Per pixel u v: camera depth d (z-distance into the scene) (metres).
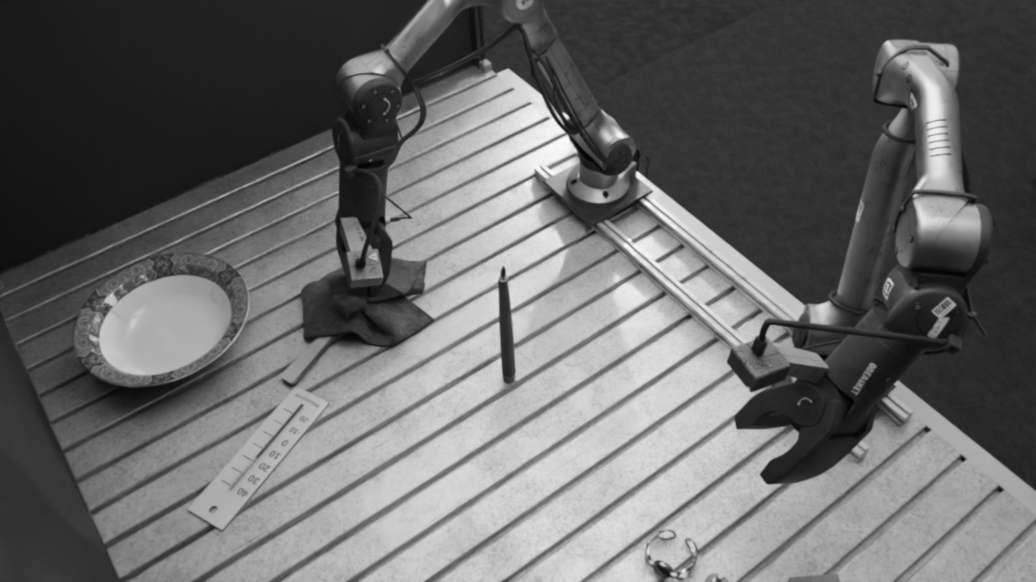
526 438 1.198
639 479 1.154
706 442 1.203
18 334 1.334
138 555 1.096
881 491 1.136
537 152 1.592
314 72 1.554
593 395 1.243
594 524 1.114
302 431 1.207
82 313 1.280
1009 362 2.404
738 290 1.363
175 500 1.145
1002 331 2.475
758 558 1.080
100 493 1.154
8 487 0.793
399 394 1.250
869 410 0.900
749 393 1.240
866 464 1.163
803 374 0.876
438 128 1.642
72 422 1.227
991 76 3.264
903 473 1.153
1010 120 3.092
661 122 3.116
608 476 1.158
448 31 1.683
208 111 1.473
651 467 1.166
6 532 0.705
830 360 0.899
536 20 1.145
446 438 1.201
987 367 2.394
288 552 1.096
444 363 1.284
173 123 1.447
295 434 1.204
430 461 1.177
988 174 2.908
